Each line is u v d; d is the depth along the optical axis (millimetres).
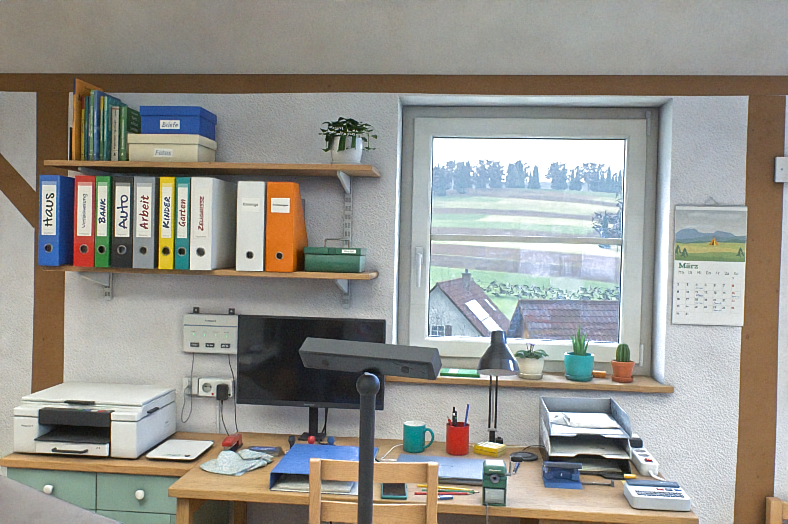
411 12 2658
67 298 3021
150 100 2973
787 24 2578
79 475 2545
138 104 2978
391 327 2898
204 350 2930
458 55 2786
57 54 2931
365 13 2676
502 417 2863
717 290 2772
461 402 2877
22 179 3028
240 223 2666
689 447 2799
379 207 2894
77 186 2679
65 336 3025
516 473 2460
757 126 2754
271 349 2770
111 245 2690
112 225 2674
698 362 2790
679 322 2787
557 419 2566
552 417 2669
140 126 2936
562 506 2158
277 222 2653
